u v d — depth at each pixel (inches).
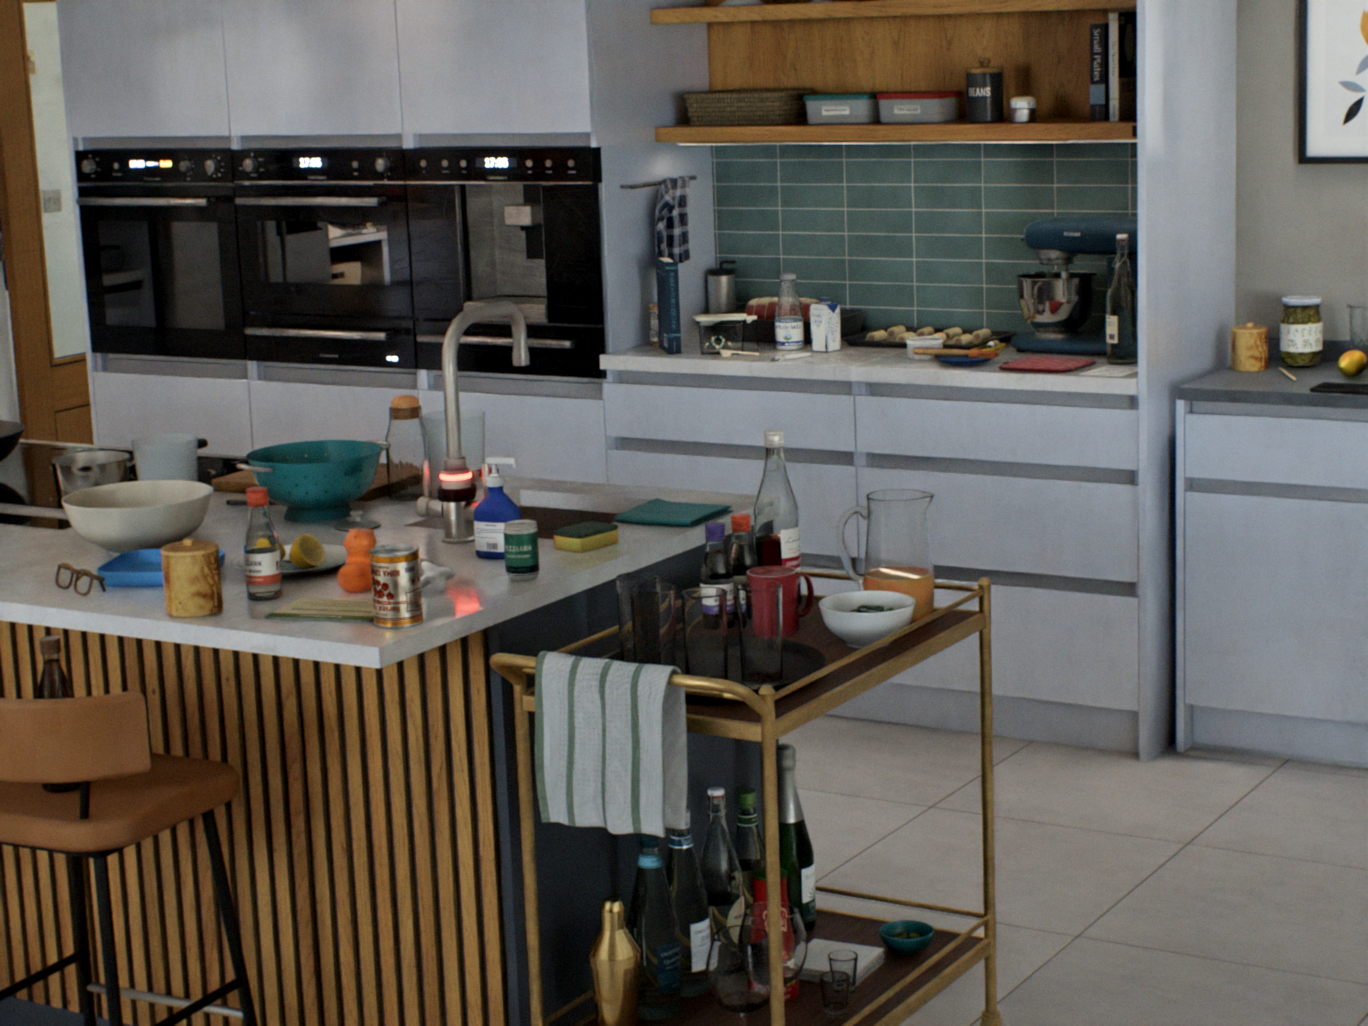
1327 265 241.43
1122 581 234.89
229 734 163.65
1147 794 225.84
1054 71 251.52
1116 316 235.49
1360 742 230.66
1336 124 237.98
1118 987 182.56
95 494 171.32
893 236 264.07
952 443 239.24
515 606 151.26
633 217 261.33
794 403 247.34
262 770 162.99
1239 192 244.55
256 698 161.99
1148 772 232.14
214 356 285.23
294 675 159.91
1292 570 228.66
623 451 258.87
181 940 169.81
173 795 150.32
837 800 227.60
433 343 268.86
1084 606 235.34
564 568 158.24
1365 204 238.46
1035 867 208.20
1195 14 232.01
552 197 257.50
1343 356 231.80
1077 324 246.11
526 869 149.94
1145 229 225.32
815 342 253.43
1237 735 236.75
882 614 153.48
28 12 377.73
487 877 154.68
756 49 268.37
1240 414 230.37
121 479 186.73
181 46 279.18
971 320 261.25
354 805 159.20
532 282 268.44
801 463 248.23
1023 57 252.94
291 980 164.92
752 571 160.60
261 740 162.70
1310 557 227.56
